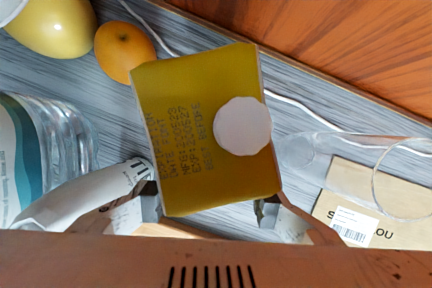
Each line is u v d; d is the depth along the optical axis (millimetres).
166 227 248
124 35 187
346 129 266
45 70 245
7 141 138
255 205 103
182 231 250
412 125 269
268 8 176
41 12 167
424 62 165
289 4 162
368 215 276
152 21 243
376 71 202
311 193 273
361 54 186
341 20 157
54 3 170
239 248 52
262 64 253
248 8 186
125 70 195
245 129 59
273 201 89
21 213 104
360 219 276
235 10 197
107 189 149
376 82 221
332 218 274
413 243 282
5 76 244
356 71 216
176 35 246
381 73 202
